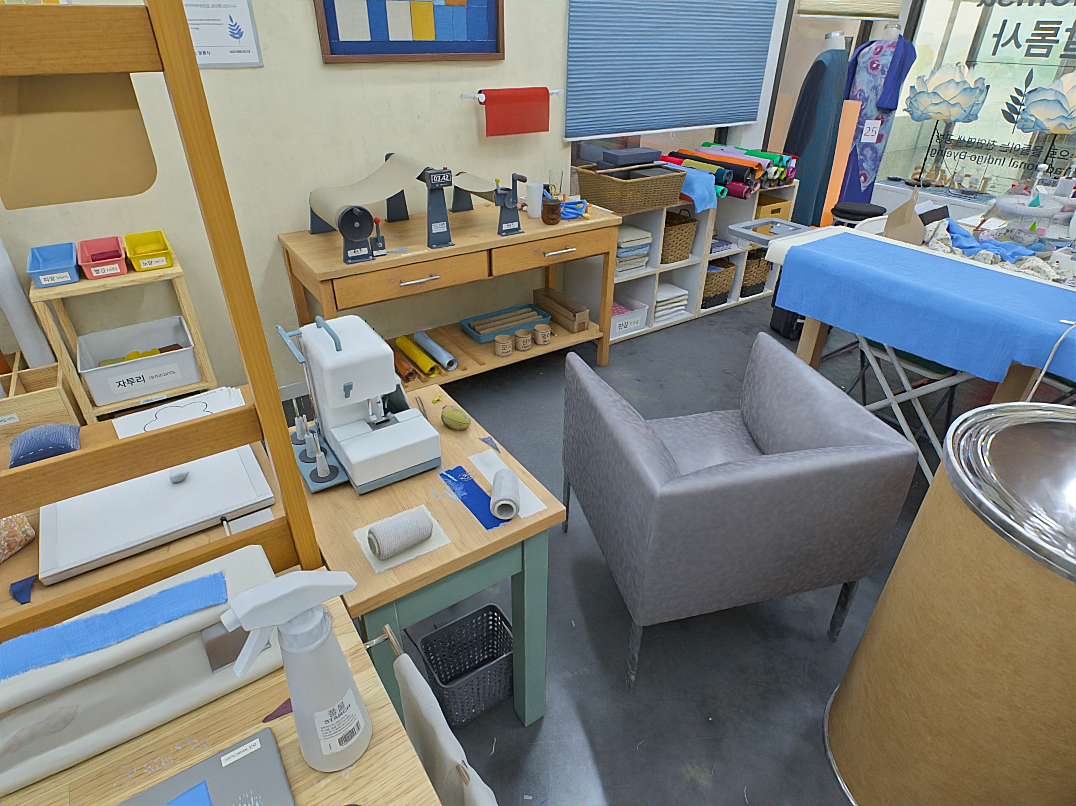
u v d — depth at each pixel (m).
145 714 0.696
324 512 1.202
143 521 1.055
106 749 0.676
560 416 2.867
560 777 1.481
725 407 2.949
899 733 1.256
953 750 1.148
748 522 1.387
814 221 4.239
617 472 1.486
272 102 2.385
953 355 1.798
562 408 2.928
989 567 1.007
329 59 2.398
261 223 2.559
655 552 1.366
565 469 2.019
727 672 1.729
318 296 2.360
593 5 2.917
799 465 1.372
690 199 3.250
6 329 2.229
